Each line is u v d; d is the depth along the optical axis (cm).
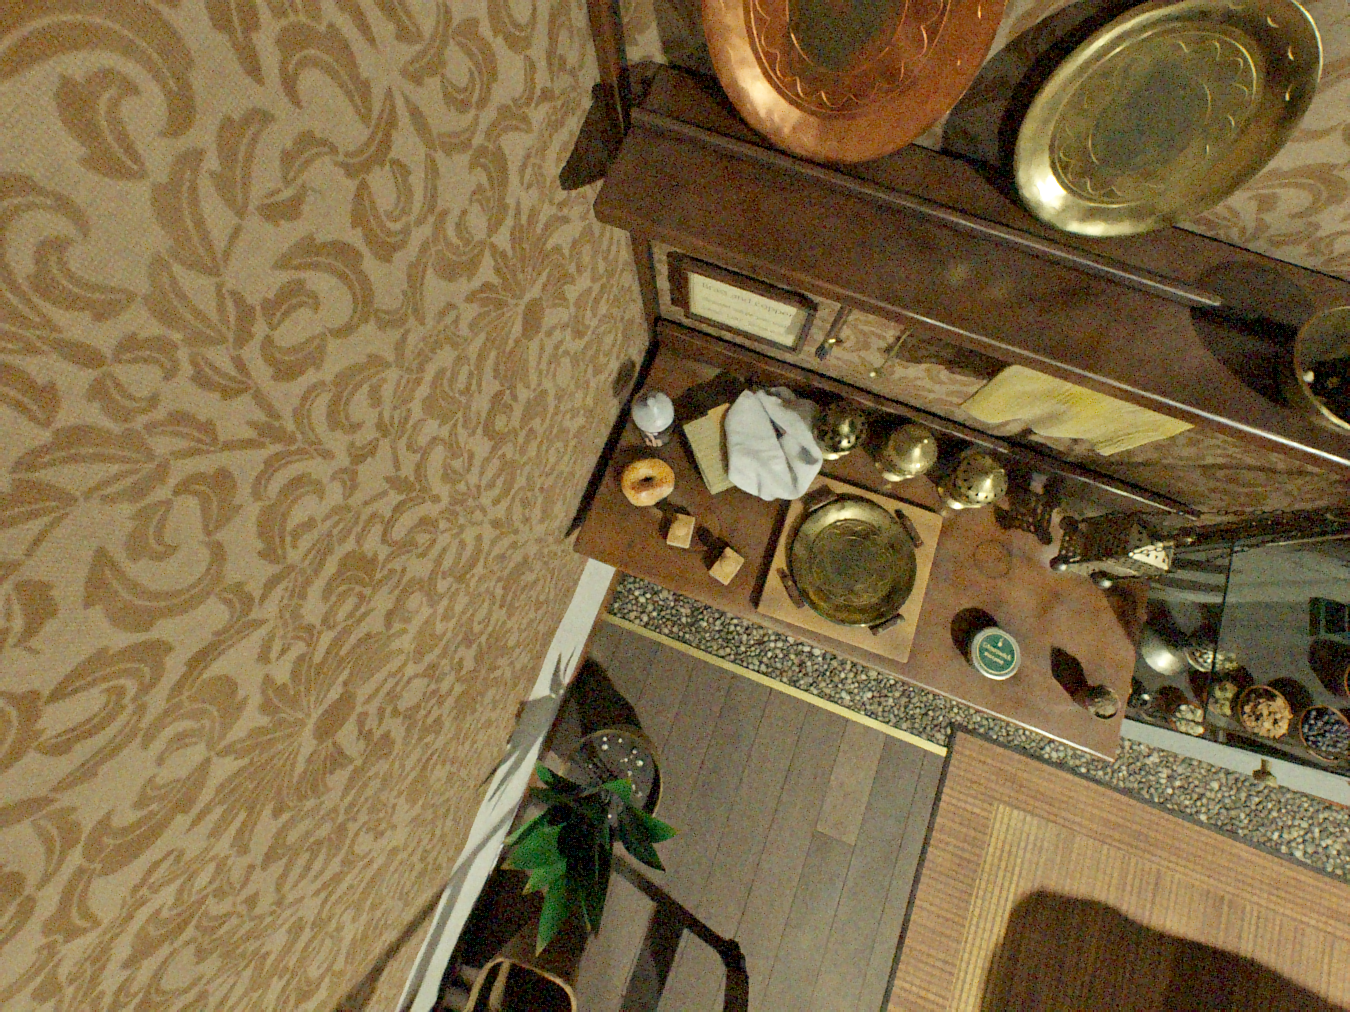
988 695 91.6
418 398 44.7
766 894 155.2
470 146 40.2
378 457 42.9
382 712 58.2
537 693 125.7
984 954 151.8
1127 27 35.2
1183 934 153.1
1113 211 44.8
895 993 149.7
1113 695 85.8
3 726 24.8
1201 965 151.5
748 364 97.8
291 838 50.2
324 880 59.4
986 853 157.3
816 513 94.9
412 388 43.5
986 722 165.9
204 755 36.8
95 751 29.4
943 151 50.1
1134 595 95.3
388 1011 100.6
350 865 64.2
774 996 149.8
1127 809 160.0
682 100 49.7
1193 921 153.8
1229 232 47.4
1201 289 45.7
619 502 98.5
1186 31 35.0
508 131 43.6
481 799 110.9
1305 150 39.8
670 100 49.7
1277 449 44.0
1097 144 41.6
